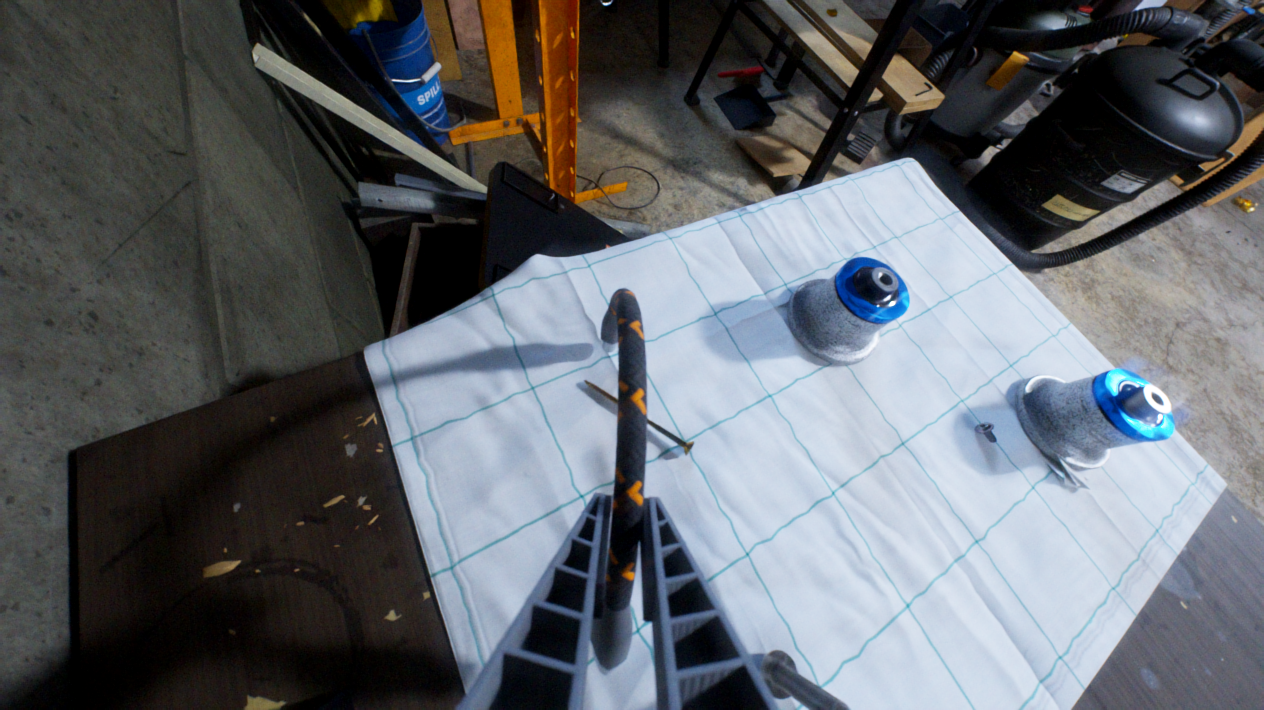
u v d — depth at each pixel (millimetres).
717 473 188
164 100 317
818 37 1232
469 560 156
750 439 199
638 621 157
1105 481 224
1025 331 267
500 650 58
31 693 116
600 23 1815
